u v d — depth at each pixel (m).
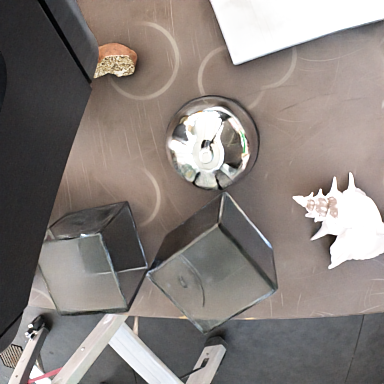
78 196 0.359
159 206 0.350
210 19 0.290
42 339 1.282
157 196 0.347
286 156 0.318
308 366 1.290
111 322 0.949
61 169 0.095
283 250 0.347
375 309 0.355
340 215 0.285
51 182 0.089
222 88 0.307
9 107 0.050
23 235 0.078
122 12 0.297
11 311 0.082
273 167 0.323
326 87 0.294
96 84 0.321
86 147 0.341
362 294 0.351
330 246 0.339
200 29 0.293
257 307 0.372
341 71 0.288
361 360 1.253
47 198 0.090
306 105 0.301
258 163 0.324
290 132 0.311
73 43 0.068
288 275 0.355
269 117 0.309
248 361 1.315
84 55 0.079
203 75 0.306
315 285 0.355
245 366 1.325
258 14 0.267
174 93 0.314
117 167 0.343
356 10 0.254
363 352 1.239
